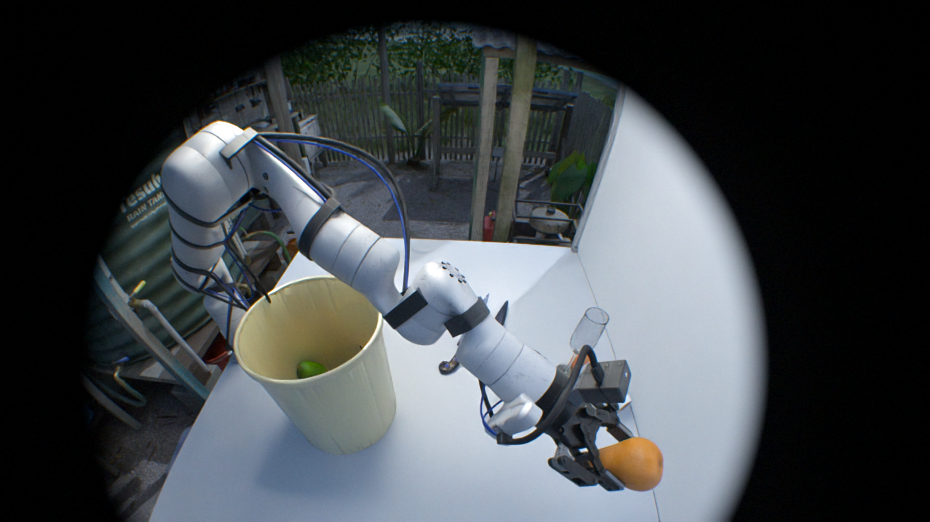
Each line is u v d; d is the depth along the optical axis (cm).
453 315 35.2
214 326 157.2
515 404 33.7
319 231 31.5
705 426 47.4
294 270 111.9
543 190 357.8
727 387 43.0
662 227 62.0
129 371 139.8
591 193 97.1
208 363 170.6
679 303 56.7
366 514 60.0
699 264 50.5
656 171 62.4
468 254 114.6
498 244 118.5
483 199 173.8
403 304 34.1
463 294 33.4
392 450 68.2
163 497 61.3
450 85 265.2
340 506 61.0
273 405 76.1
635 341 72.8
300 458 67.4
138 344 135.8
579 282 103.1
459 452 67.5
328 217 31.3
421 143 412.6
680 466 52.7
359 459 67.1
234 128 29.3
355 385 50.3
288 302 59.7
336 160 447.7
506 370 34.3
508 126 119.0
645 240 69.0
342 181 389.6
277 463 66.7
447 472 64.8
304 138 33.0
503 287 102.1
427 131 363.5
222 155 28.3
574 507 59.3
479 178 164.3
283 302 58.9
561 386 34.1
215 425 72.8
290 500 61.7
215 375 160.3
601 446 67.0
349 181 388.3
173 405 181.5
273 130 290.3
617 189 82.4
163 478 151.8
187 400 155.7
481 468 65.1
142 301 104.2
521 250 115.7
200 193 28.2
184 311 143.4
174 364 125.4
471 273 107.3
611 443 67.3
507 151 125.4
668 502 54.4
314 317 65.7
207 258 46.9
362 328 67.8
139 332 106.1
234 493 62.5
